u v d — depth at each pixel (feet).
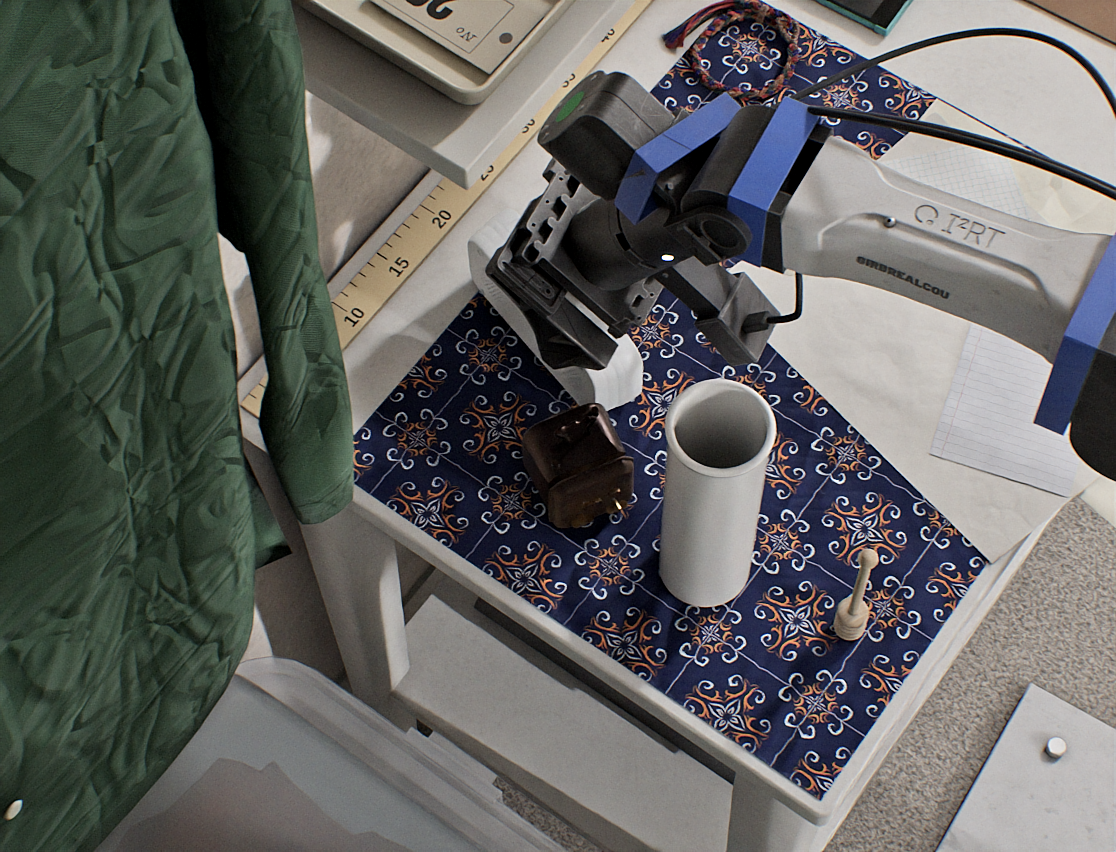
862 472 4.924
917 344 5.069
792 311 5.113
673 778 6.410
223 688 3.690
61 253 2.469
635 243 4.391
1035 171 5.288
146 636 3.278
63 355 2.591
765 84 5.416
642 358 5.063
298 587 6.128
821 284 5.146
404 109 3.715
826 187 4.047
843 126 5.356
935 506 4.881
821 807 4.571
